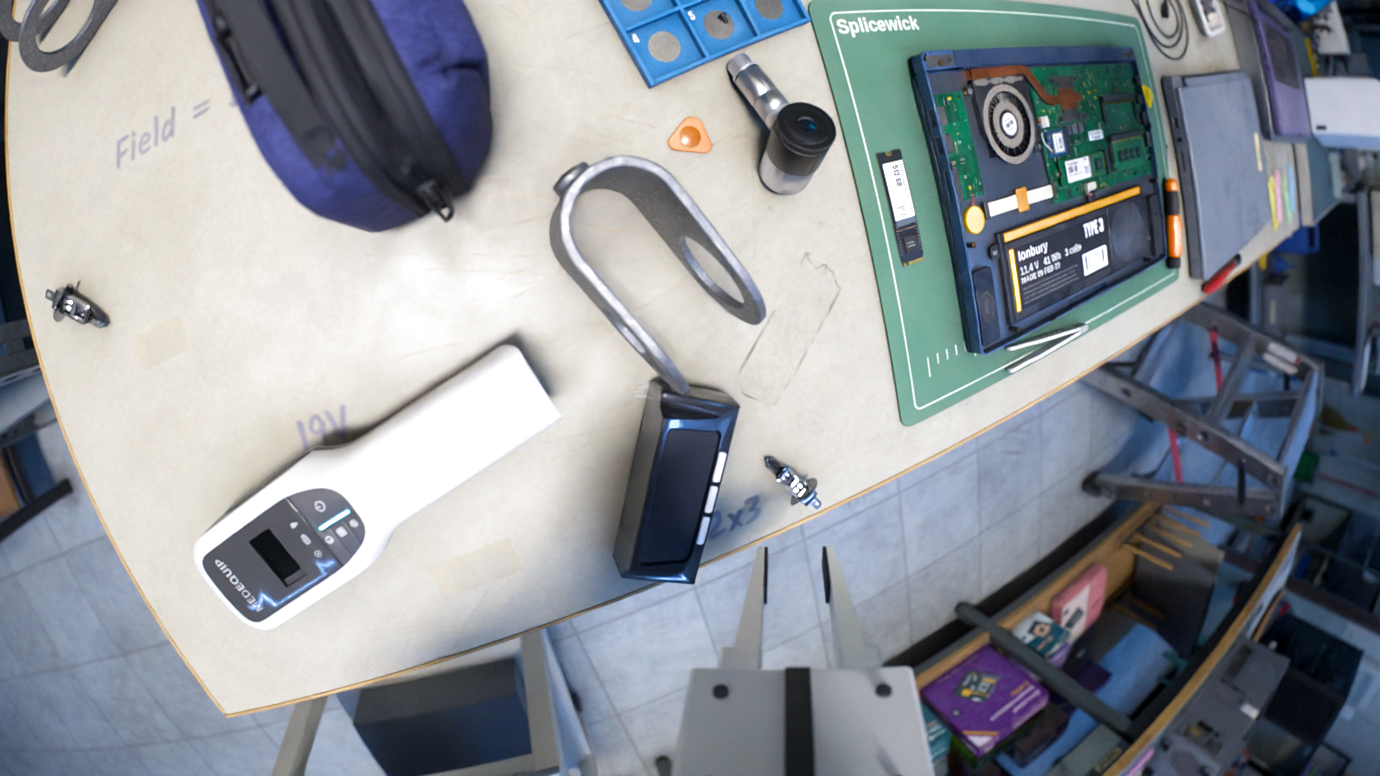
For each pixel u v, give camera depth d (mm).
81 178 190
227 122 221
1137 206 423
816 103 323
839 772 146
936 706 1297
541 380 306
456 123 167
